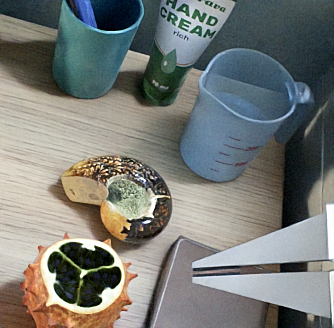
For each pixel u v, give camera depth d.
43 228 0.656
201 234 0.688
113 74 0.720
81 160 0.672
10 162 0.683
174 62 0.704
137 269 0.656
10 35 0.760
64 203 0.673
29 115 0.714
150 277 0.654
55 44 0.767
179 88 0.738
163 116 0.749
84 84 0.718
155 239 0.675
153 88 0.737
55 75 0.734
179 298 0.630
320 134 0.733
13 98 0.720
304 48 0.775
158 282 0.654
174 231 0.684
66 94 0.737
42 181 0.680
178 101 0.764
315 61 0.787
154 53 0.711
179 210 0.697
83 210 0.674
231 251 0.459
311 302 0.416
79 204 0.676
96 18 0.731
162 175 0.713
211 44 0.790
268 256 0.439
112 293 0.551
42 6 0.784
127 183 0.662
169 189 0.706
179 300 0.629
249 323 0.632
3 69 0.736
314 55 0.781
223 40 0.783
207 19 0.671
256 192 0.727
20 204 0.663
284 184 0.806
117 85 0.757
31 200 0.667
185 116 0.756
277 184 0.737
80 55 0.686
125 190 0.664
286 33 0.763
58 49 0.707
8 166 0.680
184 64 0.705
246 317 0.634
